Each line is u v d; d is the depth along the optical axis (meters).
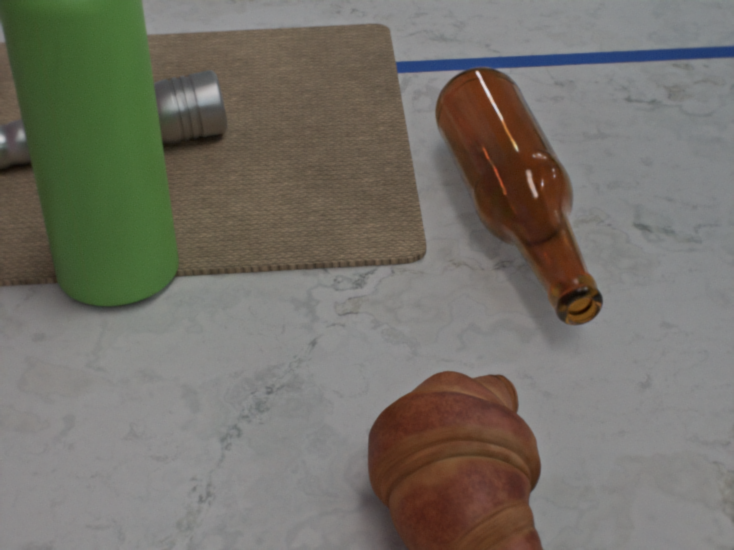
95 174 0.682
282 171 0.847
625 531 0.604
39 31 0.630
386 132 0.883
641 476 0.631
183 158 0.863
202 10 1.048
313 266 0.769
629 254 0.774
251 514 0.618
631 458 0.641
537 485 0.628
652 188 0.829
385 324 0.728
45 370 0.704
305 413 0.672
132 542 0.606
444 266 0.769
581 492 0.624
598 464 0.638
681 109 0.907
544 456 0.644
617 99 0.920
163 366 0.704
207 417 0.672
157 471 0.642
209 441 0.658
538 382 0.687
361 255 0.772
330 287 0.756
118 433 0.664
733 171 0.843
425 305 0.740
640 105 0.912
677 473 0.632
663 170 0.846
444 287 0.753
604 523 0.608
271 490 0.630
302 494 0.627
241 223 0.801
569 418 0.665
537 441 0.652
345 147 0.869
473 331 0.721
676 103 0.913
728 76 0.942
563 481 0.630
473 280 0.758
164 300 0.750
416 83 0.944
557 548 0.597
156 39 1.000
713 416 0.663
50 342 0.722
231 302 0.747
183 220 0.806
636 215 0.806
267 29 1.009
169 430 0.665
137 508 0.623
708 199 0.818
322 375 0.695
